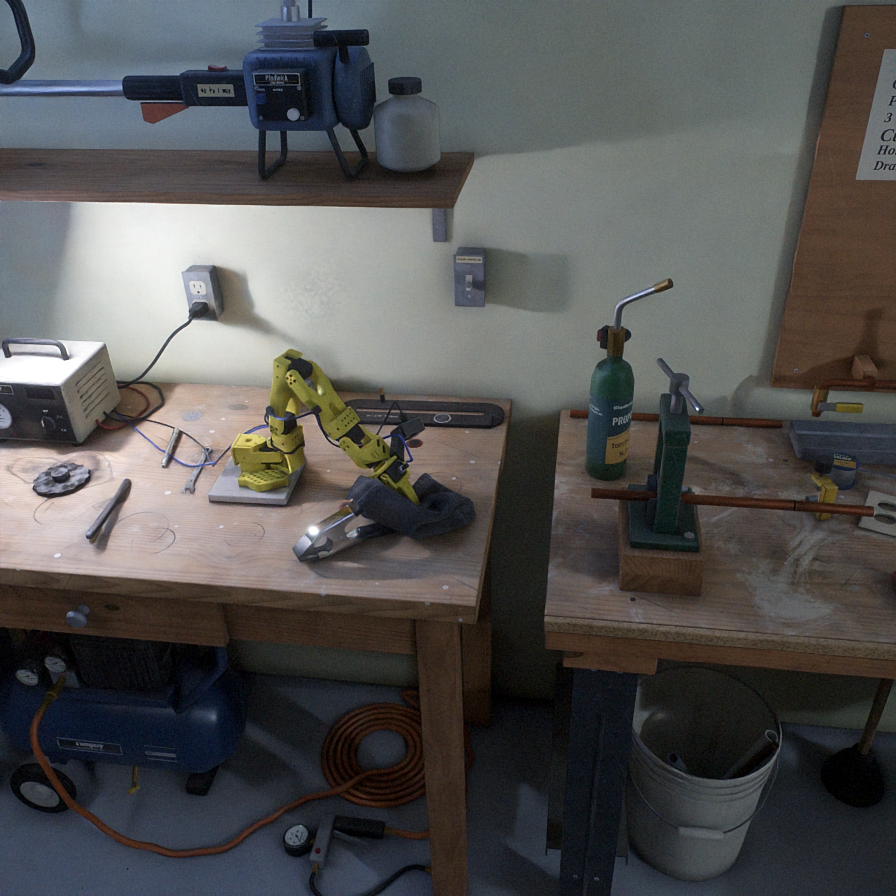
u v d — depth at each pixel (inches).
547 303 65.58
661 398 50.00
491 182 61.27
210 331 71.20
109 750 74.38
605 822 61.48
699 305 63.92
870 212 57.85
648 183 59.73
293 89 49.94
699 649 49.46
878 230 58.40
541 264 63.99
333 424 54.38
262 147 53.64
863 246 59.11
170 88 54.13
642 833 72.36
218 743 74.17
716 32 54.18
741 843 72.18
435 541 55.07
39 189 54.53
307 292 68.00
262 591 51.86
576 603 51.08
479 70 57.39
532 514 76.50
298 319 69.41
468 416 67.38
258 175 55.88
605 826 61.73
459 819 63.87
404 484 55.32
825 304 61.66
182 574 53.05
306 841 74.98
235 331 70.85
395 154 59.42
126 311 71.34
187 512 58.41
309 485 60.69
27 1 59.22
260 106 50.74
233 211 65.26
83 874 74.38
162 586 52.88
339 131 60.89
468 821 77.61
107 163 59.52
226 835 77.10
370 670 90.51
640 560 50.17
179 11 58.14
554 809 69.59
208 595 52.71
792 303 61.97
